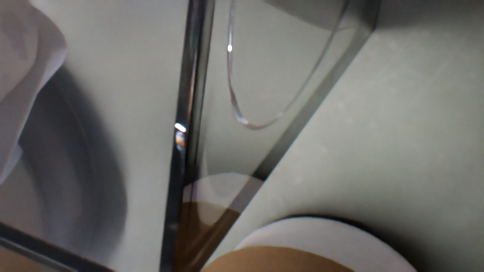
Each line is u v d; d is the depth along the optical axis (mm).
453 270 206
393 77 195
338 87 201
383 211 207
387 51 193
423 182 201
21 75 51
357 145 204
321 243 202
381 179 205
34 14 57
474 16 183
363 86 198
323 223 209
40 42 55
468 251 203
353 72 198
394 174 203
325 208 213
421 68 191
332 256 199
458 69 188
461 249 203
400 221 207
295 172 213
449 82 190
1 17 51
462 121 192
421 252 207
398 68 193
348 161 206
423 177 200
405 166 201
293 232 207
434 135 196
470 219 200
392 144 200
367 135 202
